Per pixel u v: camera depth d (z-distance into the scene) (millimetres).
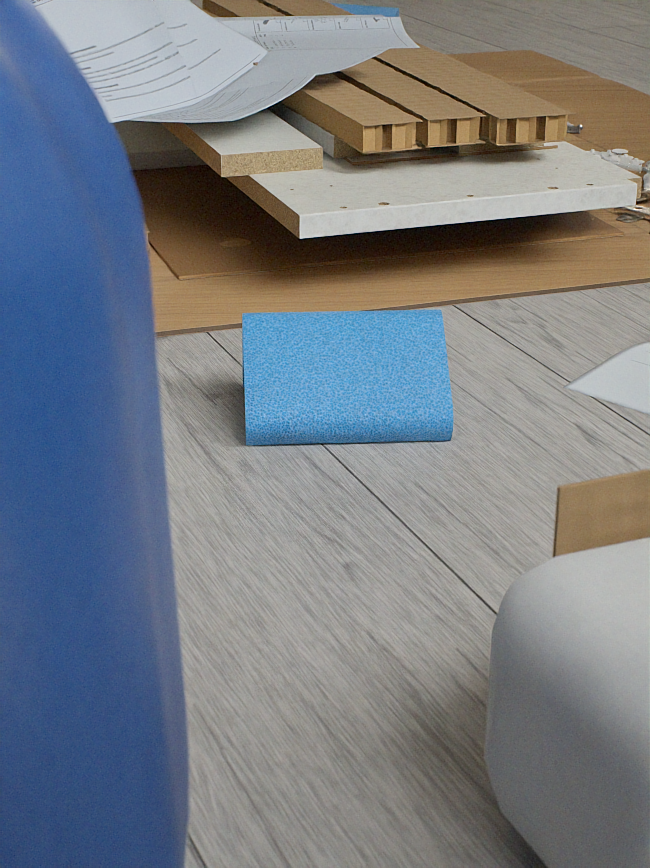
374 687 705
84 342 324
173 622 424
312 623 756
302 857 597
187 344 1109
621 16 2491
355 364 956
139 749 361
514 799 577
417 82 1357
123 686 352
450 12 2519
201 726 676
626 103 1854
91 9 1367
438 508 872
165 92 1374
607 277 1239
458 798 631
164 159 1539
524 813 571
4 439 307
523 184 1209
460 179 1222
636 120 1767
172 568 424
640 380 1039
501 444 952
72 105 367
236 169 1226
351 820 617
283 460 929
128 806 359
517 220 1378
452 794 633
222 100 1345
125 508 346
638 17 2483
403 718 682
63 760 332
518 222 1372
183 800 426
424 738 669
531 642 552
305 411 937
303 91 1322
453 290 1208
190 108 1355
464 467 922
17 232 308
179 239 1319
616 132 1709
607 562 569
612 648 523
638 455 939
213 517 860
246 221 1370
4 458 307
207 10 1821
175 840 390
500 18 2466
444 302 1188
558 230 1350
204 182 1492
